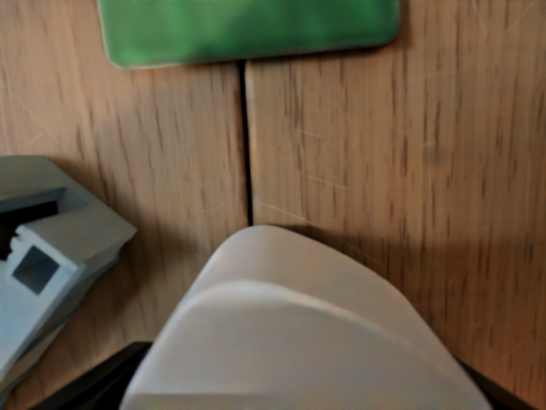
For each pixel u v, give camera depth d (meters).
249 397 0.051
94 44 0.086
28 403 0.106
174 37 0.076
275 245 0.067
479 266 0.093
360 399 0.050
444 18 0.082
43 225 0.068
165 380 0.051
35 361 0.100
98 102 0.088
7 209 0.069
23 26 0.085
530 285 0.093
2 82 0.088
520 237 0.091
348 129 0.087
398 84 0.085
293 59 0.085
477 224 0.091
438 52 0.083
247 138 0.099
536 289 0.093
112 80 0.087
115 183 0.092
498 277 0.093
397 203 0.090
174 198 0.092
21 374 0.095
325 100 0.086
